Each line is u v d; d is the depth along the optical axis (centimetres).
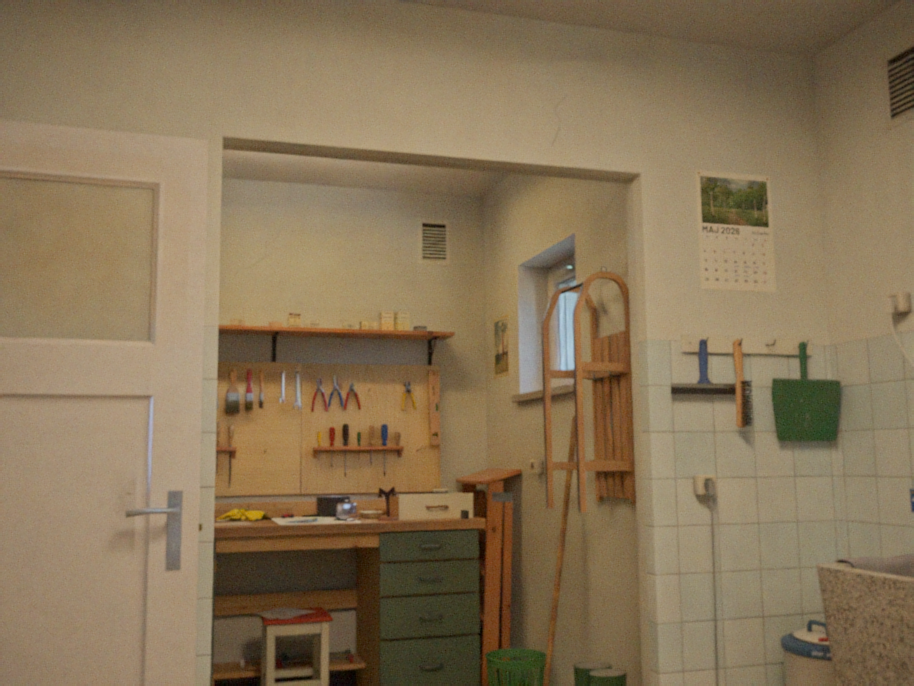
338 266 484.3
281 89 277.1
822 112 329.7
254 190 476.5
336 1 285.7
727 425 307.1
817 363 320.4
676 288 307.9
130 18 266.8
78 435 231.0
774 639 302.2
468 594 421.5
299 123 277.4
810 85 334.4
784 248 322.4
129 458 234.2
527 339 454.0
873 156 304.5
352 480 470.1
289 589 456.9
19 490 225.2
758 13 302.2
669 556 295.0
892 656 212.3
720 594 298.6
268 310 470.9
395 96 287.4
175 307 241.2
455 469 489.0
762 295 317.3
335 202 488.1
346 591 460.2
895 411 292.1
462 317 500.7
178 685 230.2
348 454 471.2
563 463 354.9
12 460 225.5
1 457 224.8
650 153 311.5
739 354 305.5
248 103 273.7
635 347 310.1
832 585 230.9
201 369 241.4
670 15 303.0
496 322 485.5
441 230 513.6
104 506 230.9
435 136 289.6
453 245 504.4
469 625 419.8
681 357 305.2
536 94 301.7
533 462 417.4
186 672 231.2
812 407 310.5
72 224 237.1
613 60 311.8
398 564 413.9
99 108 261.1
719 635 296.7
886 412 295.9
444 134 290.6
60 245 235.6
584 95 306.9
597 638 359.3
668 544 295.4
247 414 459.1
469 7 296.2
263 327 448.3
